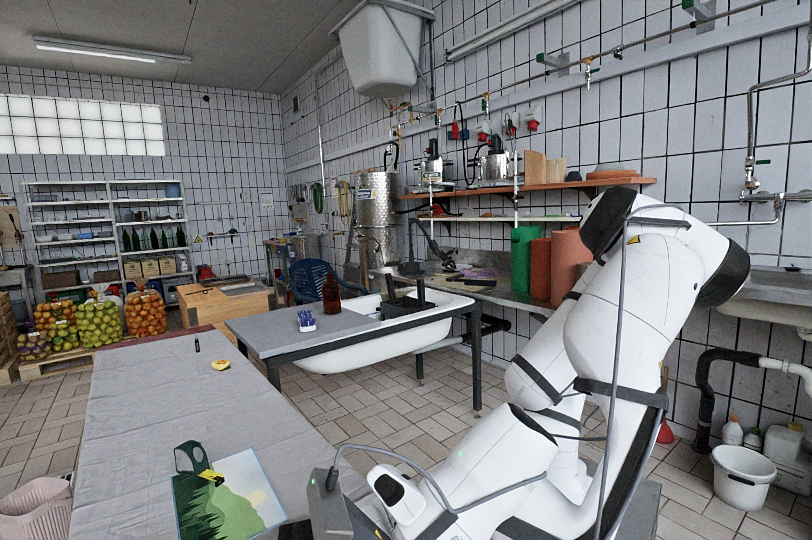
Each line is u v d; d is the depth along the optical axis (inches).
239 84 230.39
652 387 15.17
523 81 94.43
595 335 16.27
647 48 77.39
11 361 128.25
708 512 60.35
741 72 65.67
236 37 168.08
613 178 75.15
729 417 71.28
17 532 51.01
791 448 62.02
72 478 75.61
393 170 158.64
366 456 80.47
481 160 103.87
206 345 65.53
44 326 140.10
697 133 72.59
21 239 183.29
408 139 147.58
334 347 66.88
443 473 15.14
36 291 189.26
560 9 89.34
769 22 59.88
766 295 49.96
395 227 142.19
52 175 190.65
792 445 61.88
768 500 61.51
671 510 61.45
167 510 28.31
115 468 33.34
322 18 156.09
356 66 128.32
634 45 73.03
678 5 71.82
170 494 30.02
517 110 105.67
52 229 192.36
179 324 186.97
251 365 55.60
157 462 34.13
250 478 31.60
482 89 114.68
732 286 17.81
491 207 118.37
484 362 125.81
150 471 32.89
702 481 67.28
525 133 104.66
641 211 19.11
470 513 13.89
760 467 62.43
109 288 195.54
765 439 65.40
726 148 69.18
